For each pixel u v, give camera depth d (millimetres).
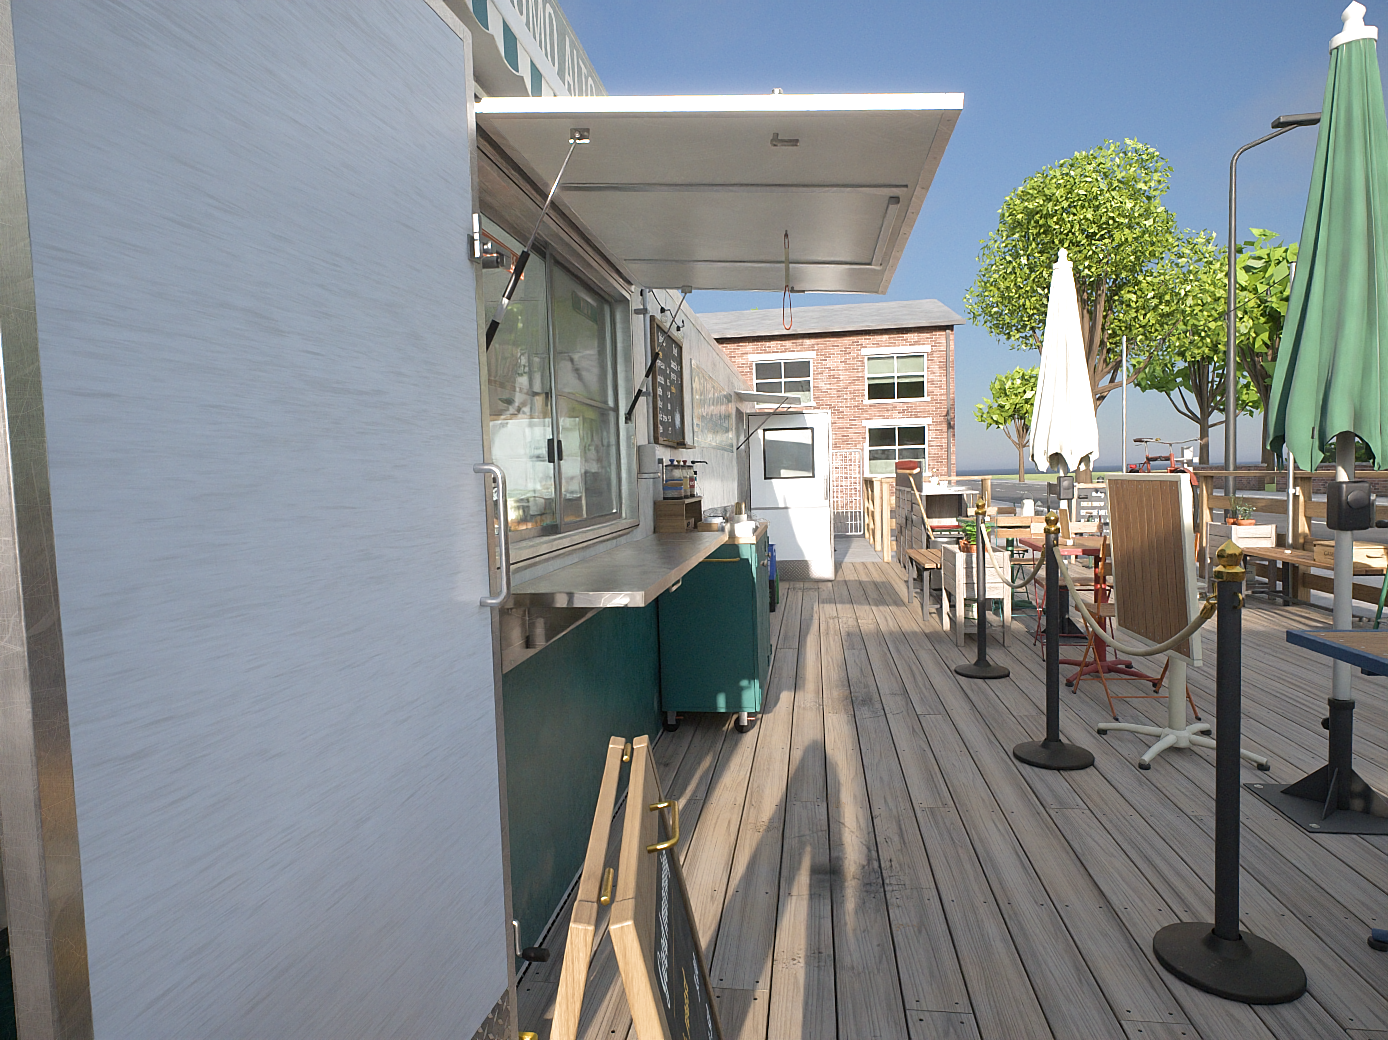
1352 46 2542
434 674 1212
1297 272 2652
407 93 1169
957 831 2662
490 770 1382
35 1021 653
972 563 5329
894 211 2014
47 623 646
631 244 2523
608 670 2842
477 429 1358
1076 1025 1728
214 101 823
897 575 9053
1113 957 1961
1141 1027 1715
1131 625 3506
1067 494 5466
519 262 1666
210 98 818
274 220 903
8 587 629
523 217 2089
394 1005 1098
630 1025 1789
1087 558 10077
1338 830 2566
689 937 1023
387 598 1099
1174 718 3314
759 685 3695
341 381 1012
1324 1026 1702
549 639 1789
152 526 743
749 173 1859
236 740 836
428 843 1188
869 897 2270
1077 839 2579
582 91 2815
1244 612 6253
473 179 1358
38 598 640
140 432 732
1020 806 2842
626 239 2469
